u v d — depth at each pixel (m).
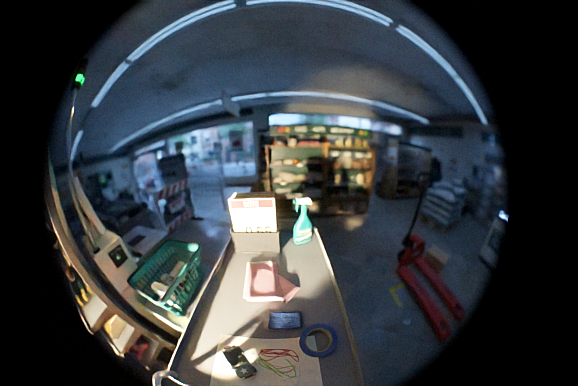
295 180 2.466
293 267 0.542
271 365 0.155
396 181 2.880
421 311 0.411
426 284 0.643
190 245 0.698
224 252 0.628
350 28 0.698
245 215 0.600
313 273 0.496
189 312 0.434
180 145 5.052
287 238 0.756
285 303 0.370
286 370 0.137
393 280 0.941
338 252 1.618
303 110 4.423
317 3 0.341
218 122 4.682
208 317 0.295
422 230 1.531
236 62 1.680
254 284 0.443
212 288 0.422
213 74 1.923
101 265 0.198
